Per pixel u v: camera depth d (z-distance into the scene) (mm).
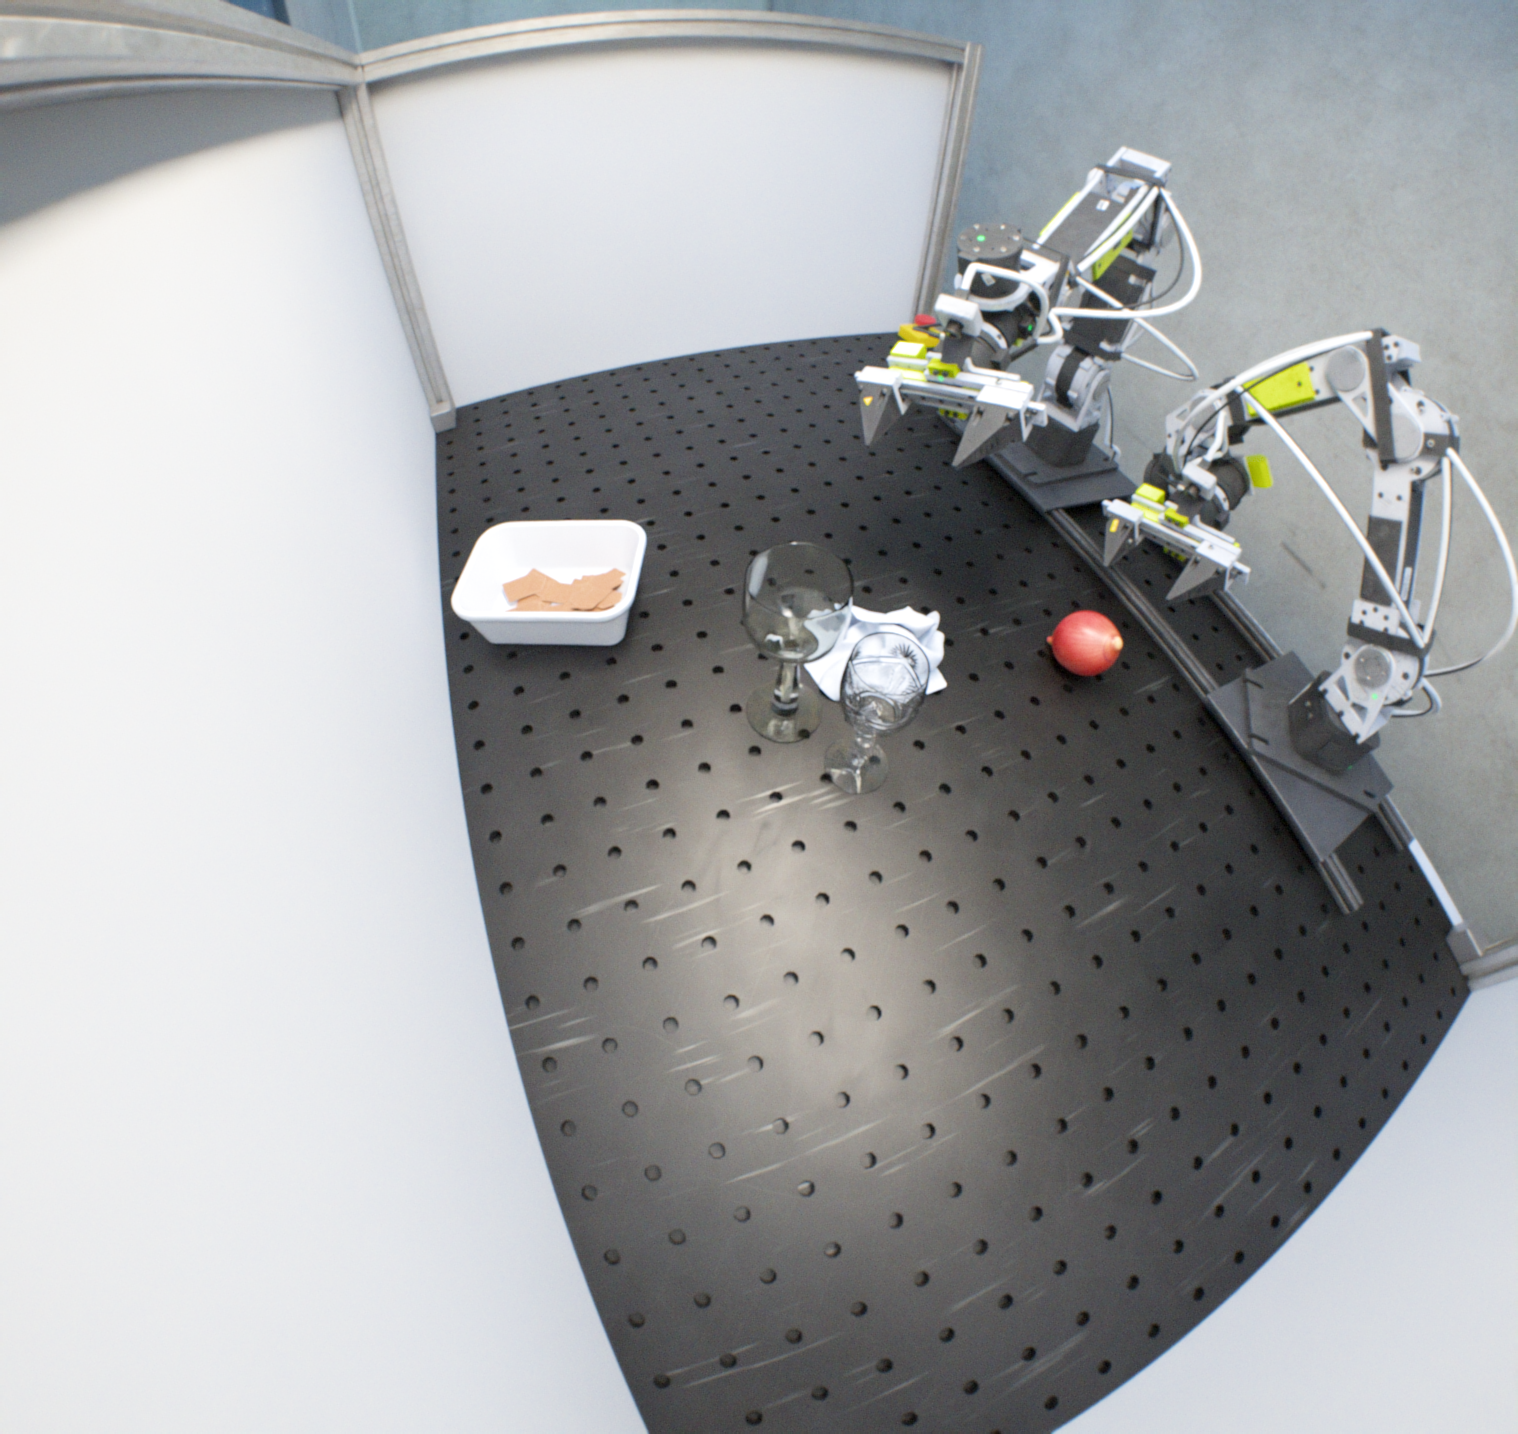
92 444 130
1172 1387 239
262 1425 72
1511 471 425
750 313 994
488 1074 354
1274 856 509
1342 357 359
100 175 109
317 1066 186
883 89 689
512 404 930
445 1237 211
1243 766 568
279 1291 109
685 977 460
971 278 432
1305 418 721
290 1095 162
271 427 283
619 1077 417
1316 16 323
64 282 105
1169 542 590
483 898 489
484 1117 318
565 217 743
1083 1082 409
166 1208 89
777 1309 327
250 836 197
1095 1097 402
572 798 541
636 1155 386
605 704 597
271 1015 171
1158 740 584
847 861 514
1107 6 591
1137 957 462
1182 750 578
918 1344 308
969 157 1115
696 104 653
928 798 547
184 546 186
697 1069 422
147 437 163
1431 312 445
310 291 365
